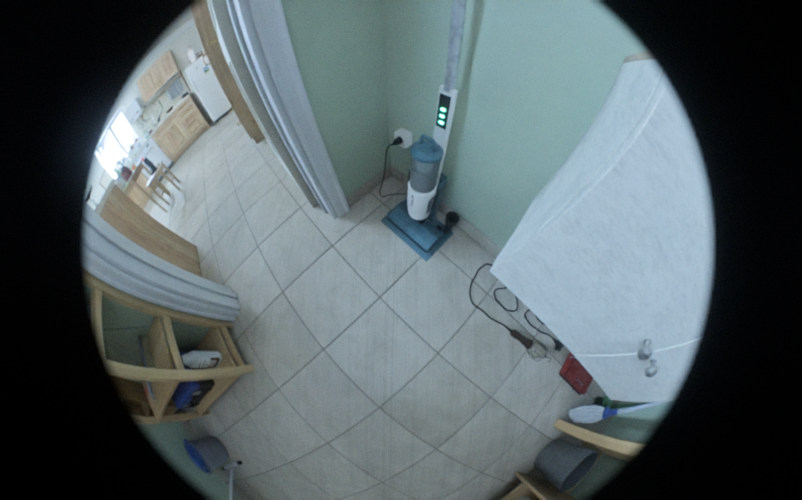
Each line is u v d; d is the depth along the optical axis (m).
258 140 1.281
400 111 0.618
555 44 0.131
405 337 0.699
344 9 0.223
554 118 0.269
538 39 0.148
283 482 0.309
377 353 0.674
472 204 0.714
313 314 0.736
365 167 0.828
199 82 1.048
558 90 0.212
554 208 0.213
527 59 0.207
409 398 0.595
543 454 0.340
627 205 0.090
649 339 0.080
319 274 0.809
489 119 0.407
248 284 0.785
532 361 0.618
